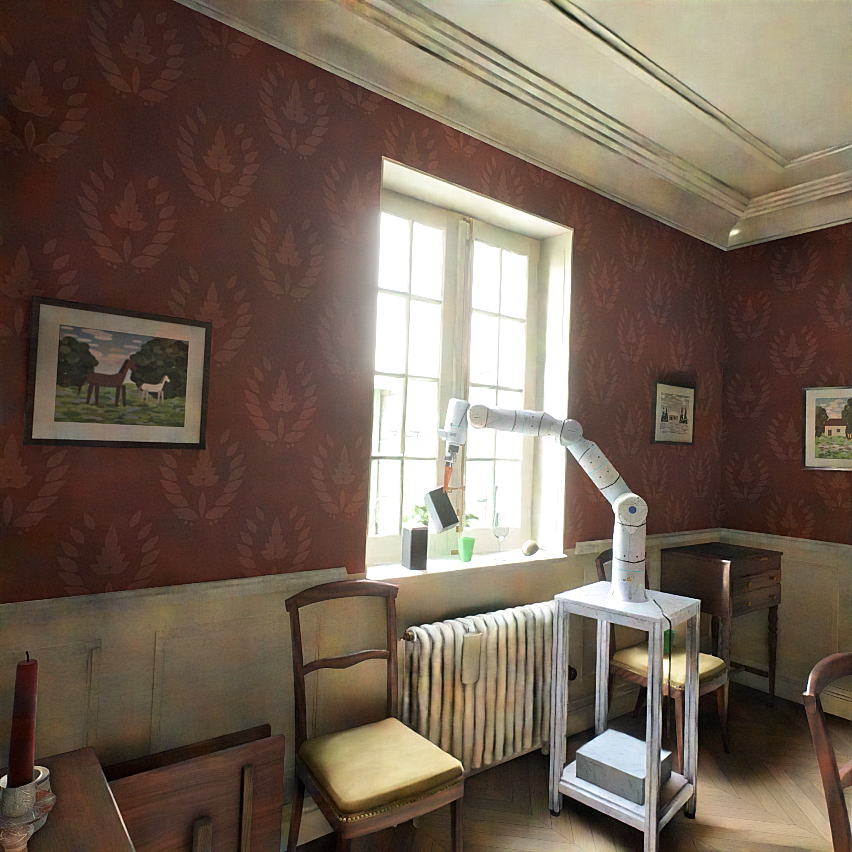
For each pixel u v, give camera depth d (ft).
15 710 1.829
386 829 7.548
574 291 10.403
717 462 13.350
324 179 7.494
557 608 8.057
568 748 9.762
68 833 2.697
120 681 6.088
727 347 13.458
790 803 8.469
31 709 1.846
